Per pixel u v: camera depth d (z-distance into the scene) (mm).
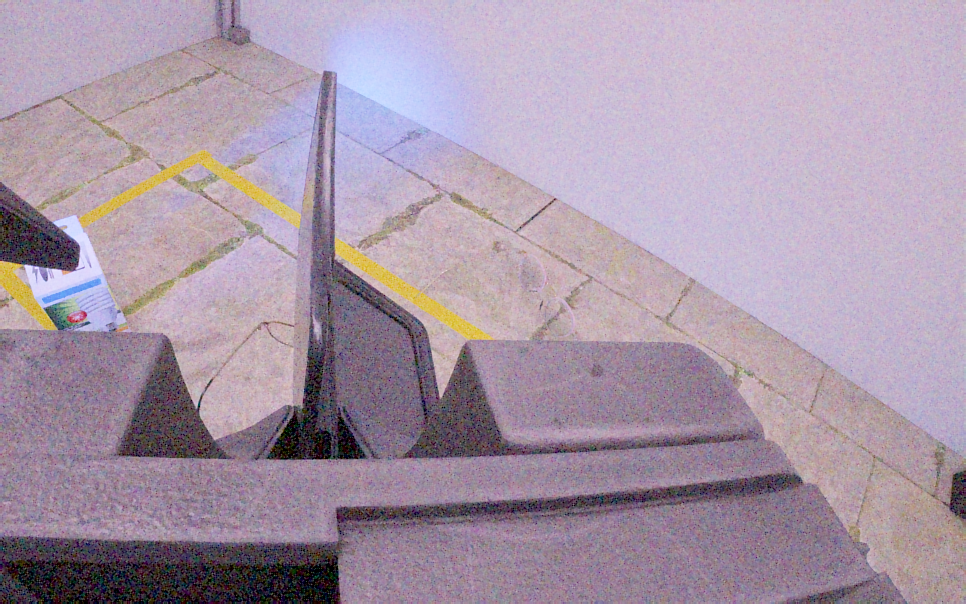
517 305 686
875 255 602
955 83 439
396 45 775
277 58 906
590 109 689
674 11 544
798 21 482
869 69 475
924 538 605
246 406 537
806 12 472
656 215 747
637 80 627
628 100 652
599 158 734
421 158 812
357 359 181
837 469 641
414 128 853
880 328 659
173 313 578
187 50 877
